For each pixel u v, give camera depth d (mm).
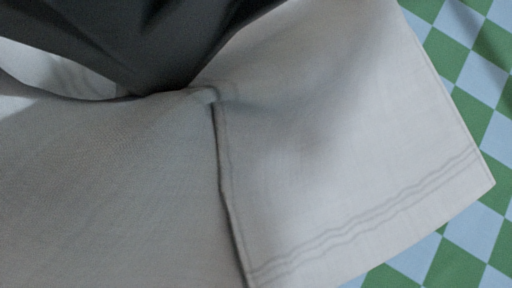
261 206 138
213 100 87
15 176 75
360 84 164
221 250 136
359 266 153
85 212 80
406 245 158
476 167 172
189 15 59
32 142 77
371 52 159
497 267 164
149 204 92
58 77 87
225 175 121
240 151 122
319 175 157
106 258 96
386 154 167
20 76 88
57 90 87
